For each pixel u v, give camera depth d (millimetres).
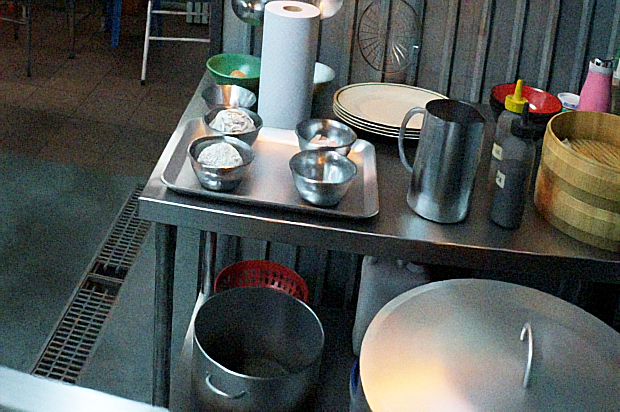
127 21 5129
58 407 421
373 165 1373
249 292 1680
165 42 4750
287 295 1654
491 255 1146
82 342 2076
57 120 3534
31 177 2989
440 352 795
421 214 1232
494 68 1768
